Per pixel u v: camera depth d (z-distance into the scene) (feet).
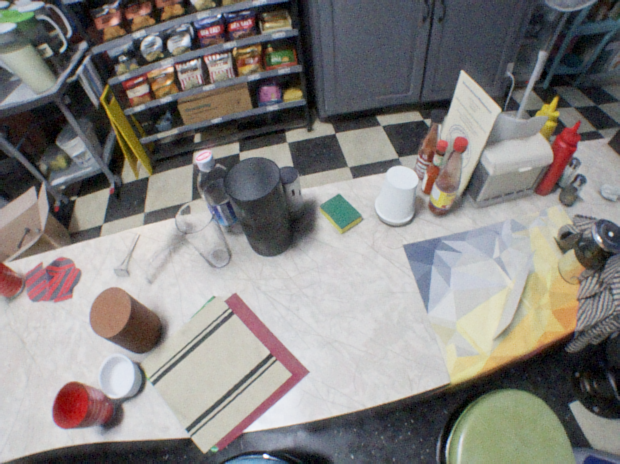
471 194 2.380
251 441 3.677
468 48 5.440
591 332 1.978
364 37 5.042
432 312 1.985
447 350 1.842
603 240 1.572
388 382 1.778
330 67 5.447
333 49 5.156
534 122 1.989
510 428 2.357
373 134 6.543
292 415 1.713
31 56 3.580
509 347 1.792
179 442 3.663
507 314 1.756
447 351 1.839
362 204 2.486
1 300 2.218
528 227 2.260
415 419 3.690
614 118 6.714
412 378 1.777
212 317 2.059
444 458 2.457
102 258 2.387
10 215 4.762
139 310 1.803
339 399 1.748
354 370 1.835
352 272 2.186
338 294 2.108
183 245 2.399
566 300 1.905
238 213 1.904
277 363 1.876
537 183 2.372
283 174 2.156
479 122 1.982
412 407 3.781
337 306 2.064
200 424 1.682
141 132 6.260
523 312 1.908
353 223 2.351
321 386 1.798
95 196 6.264
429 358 1.831
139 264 2.333
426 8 4.660
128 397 1.781
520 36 5.309
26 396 1.774
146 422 1.694
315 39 4.997
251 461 2.450
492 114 1.824
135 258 2.365
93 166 5.669
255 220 1.900
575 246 1.838
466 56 5.600
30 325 2.076
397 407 3.803
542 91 7.401
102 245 2.459
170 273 2.274
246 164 1.949
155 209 5.886
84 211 6.058
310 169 6.114
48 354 1.941
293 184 2.134
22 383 1.824
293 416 1.710
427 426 3.619
